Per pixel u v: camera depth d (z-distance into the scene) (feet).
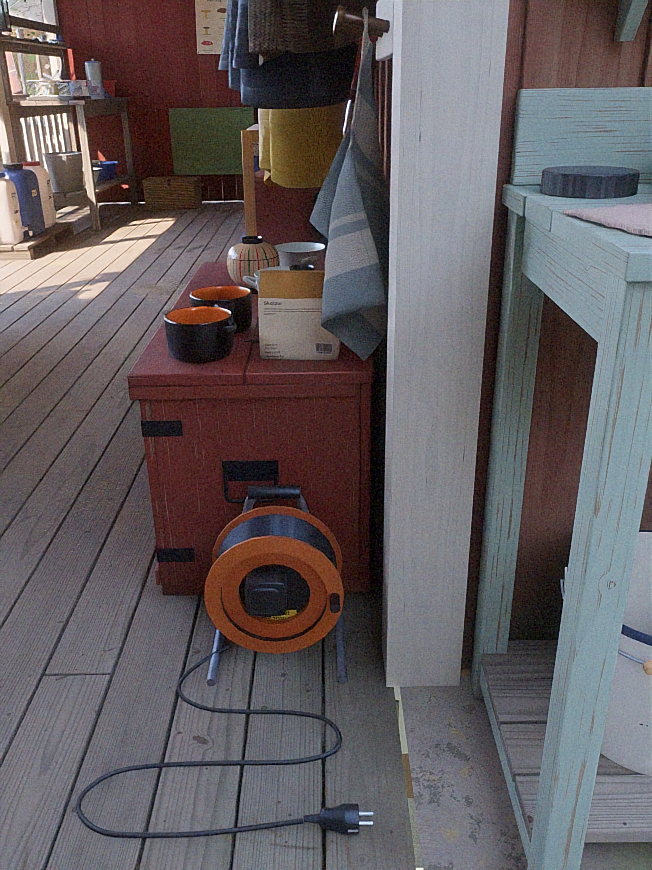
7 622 4.816
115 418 7.767
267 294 4.334
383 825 3.459
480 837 3.396
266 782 3.681
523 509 3.914
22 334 10.482
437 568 3.940
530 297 3.260
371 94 3.647
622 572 2.356
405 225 3.243
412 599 4.017
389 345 3.715
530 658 3.988
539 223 2.730
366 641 4.602
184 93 21.007
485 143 3.113
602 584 2.374
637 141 3.100
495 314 3.502
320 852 3.342
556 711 2.666
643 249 1.950
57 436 7.386
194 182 20.755
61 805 3.580
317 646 4.568
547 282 2.833
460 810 3.524
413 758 3.799
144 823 3.488
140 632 4.709
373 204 3.875
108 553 5.514
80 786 3.676
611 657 2.489
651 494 3.882
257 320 5.232
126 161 21.341
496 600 3.890
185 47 20.551
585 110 3.052
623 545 2.317
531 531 3.967
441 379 3.523
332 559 4.308
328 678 4.320
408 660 4.180
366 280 3.751
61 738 3.949
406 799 3.584
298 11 4.891
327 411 4.409
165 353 4.600
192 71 20.787
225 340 4.428
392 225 3.461
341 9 3.493
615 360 2.083
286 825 3.424
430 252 3.289
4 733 3.986
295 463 4.543
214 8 20.172
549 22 2.991
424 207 3.214
